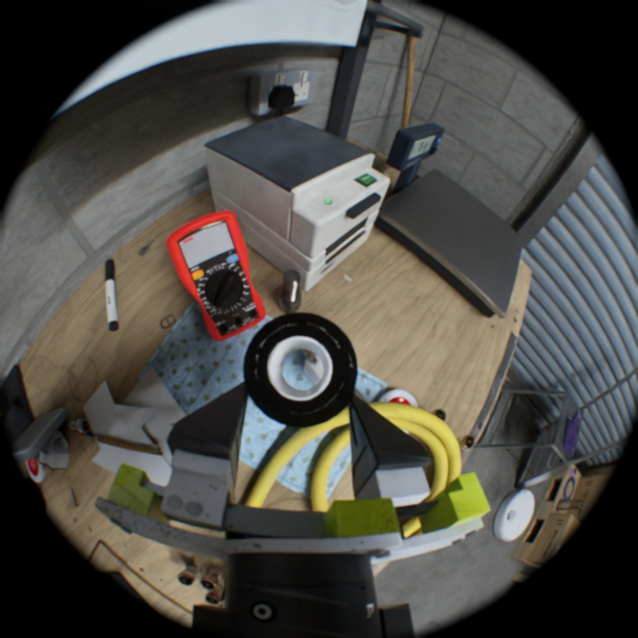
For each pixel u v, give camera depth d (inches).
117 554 6.16
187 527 8.29
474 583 27.70
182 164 14.18
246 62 10.52
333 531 2.51
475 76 18.99
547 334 37.18
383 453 3.82
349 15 5.31
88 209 10.19
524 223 28.98
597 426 31.95
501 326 15.57
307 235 10.60
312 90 15.07
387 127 30.72
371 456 3.88
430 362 13.66
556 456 30.50
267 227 12.40
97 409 9.52
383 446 4.02
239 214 13.27
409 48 16.24
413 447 4.03
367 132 28.40
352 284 15.13
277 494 9.87
